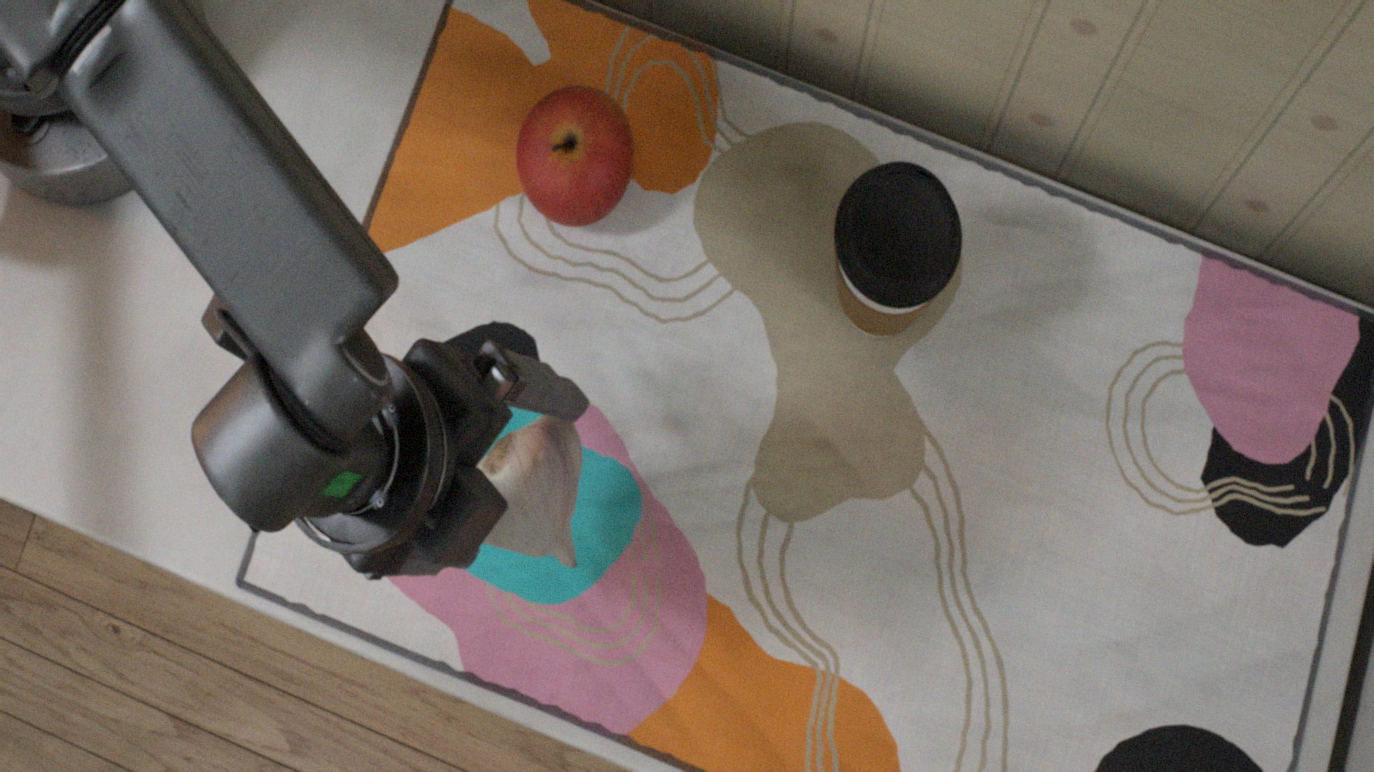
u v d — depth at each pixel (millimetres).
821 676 947
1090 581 958
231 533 961
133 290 990
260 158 596
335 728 1730
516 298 990
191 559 958
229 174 598
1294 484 970
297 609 952
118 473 968
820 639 951
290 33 1023
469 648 948
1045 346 986
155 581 1758
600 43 1022
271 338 607
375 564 729
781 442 973
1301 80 845
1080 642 951
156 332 985
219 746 1725
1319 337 988
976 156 1009
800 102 1015
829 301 990
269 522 622
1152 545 963
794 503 966
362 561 723
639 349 984
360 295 604
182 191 599
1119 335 988
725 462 971
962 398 979
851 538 962
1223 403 980
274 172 597
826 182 1005
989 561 960
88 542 1766
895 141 1011
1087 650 950
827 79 1048
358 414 617
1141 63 891
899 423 976
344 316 605
